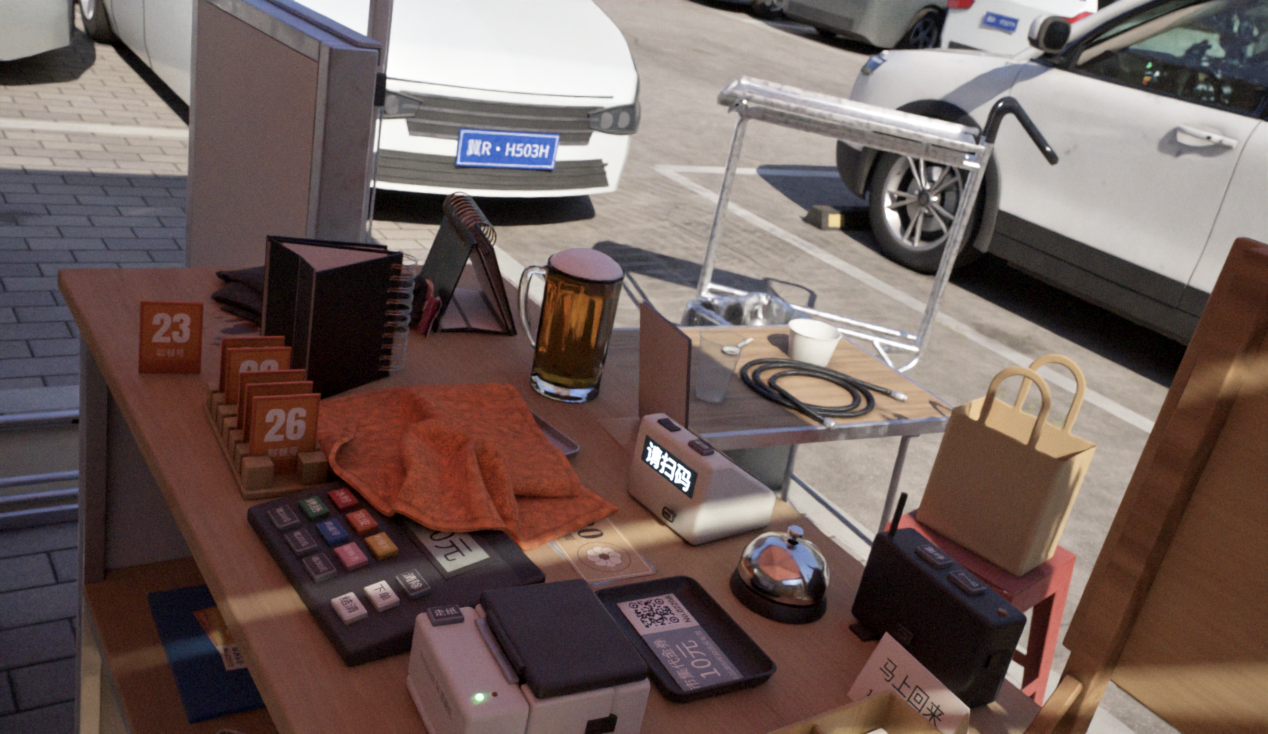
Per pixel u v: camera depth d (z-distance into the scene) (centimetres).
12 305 328.1
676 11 1472.4
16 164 437.1
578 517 102.7
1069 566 217.3
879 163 561.5
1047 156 322.3
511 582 86.1
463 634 75.3
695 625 91.3
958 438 209.0
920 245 547.1
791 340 251.0
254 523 91.2
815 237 574.4
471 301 146.1
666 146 705.4
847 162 581.4
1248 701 70.9
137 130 509.5
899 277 536.7
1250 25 530.9
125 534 148.2
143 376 112.3
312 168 154.8
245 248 175.1
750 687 86.3
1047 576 209.9
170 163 476.2
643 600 93.1
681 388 114.3
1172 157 440.7
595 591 90.9
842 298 489.5
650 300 439.2
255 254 172.5
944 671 88.9
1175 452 70.9
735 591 97.0
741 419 217.2
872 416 230.0
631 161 649.4
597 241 496.1
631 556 99.4
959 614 87.2
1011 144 499.4
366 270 113.4
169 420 105.6
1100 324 528.1
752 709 84.0
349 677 78.8
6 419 259.8
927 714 82.2
